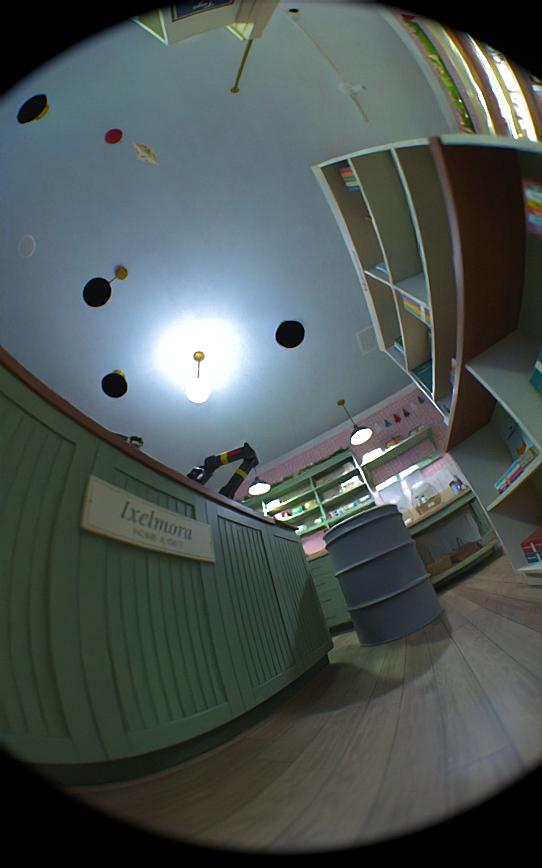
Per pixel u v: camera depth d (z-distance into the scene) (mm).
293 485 3539
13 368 343
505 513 781
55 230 1035
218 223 1541
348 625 1896
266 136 1033
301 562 1369
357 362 2996
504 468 879
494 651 310
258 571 938
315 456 3817
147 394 2555
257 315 2259
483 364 588
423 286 888
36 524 300
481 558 1940
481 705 141
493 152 154
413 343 1278
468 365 616
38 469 358
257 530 1131
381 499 2981
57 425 446
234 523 992
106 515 468
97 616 304
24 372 375
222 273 1874
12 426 323
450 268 674
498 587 802
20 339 1512
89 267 1421
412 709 265
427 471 2851
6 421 310
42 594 232
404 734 178
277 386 2975
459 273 410
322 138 1084
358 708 375
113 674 237
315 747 222
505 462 888
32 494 320
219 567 743
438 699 254
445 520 2383
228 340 2377
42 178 612
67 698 116
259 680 522
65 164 643
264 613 792
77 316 1673
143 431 2923
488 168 192
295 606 1011
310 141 1104
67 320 1652
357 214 930
